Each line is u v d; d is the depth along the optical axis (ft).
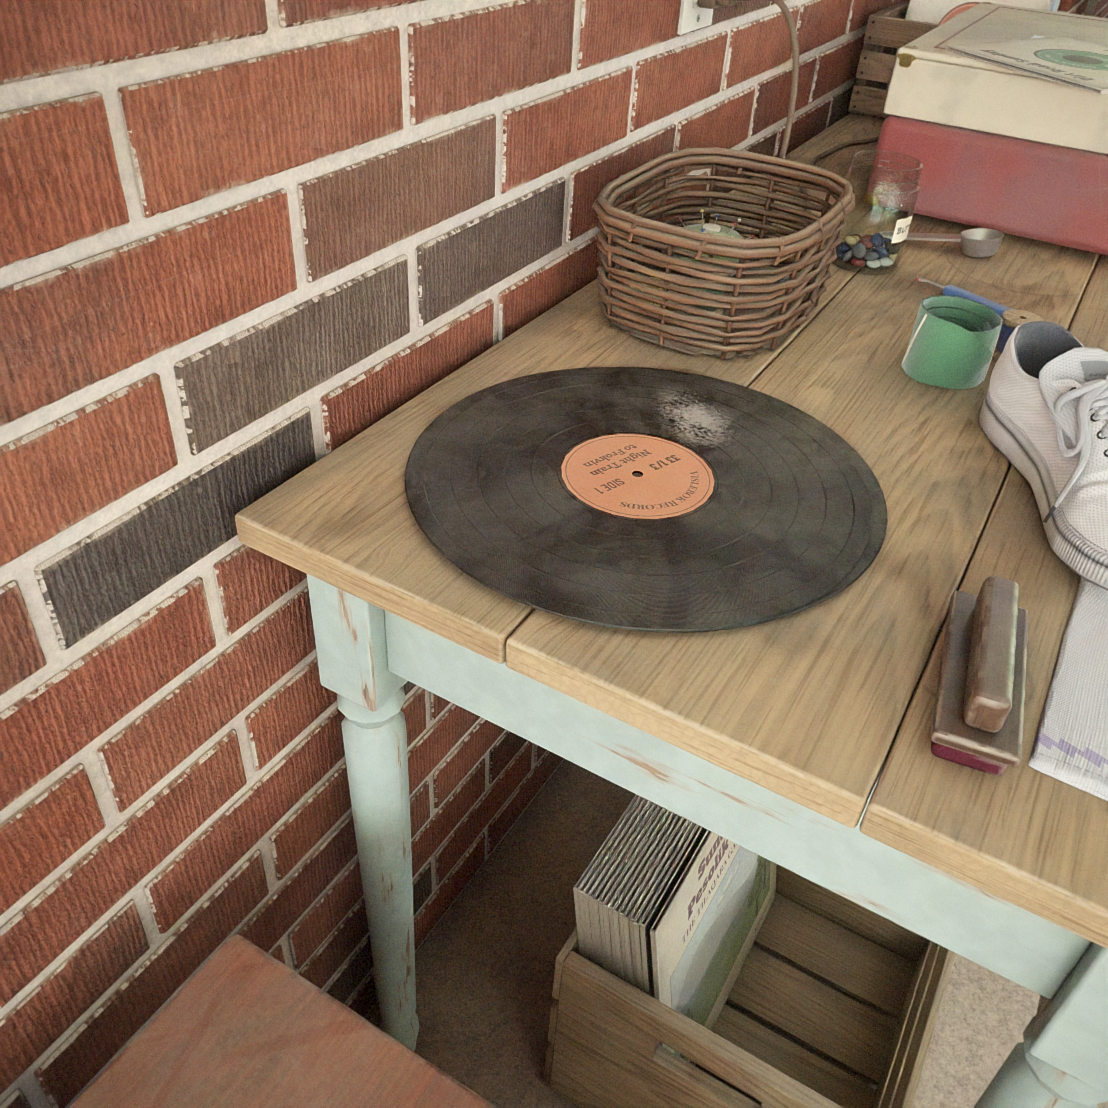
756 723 1.583
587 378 2.444
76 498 1.665
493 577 1.813
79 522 1.701
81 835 1.961
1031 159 3.260
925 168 3.439
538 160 2.555
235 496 2.008
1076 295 3.080
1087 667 1.721
